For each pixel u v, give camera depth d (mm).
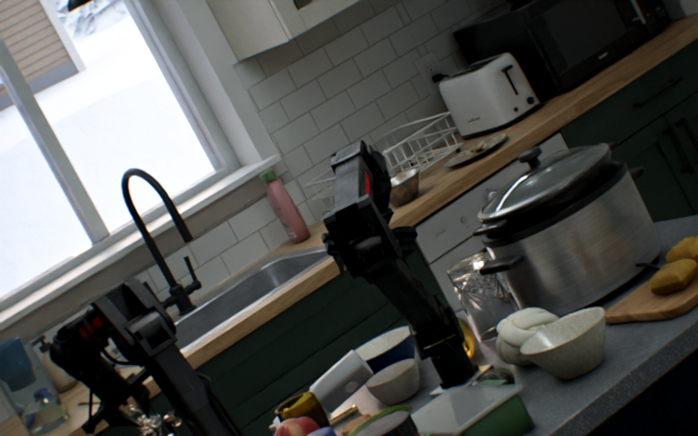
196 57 5876
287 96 5945
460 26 6304
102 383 3464
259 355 5102
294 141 5938
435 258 5400
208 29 5844
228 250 5778
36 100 5683
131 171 5385
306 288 5164
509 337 3317
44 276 5617
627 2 6079
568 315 3261
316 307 5198
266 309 5095
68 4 3204
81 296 5519
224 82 5850
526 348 3221
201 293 5715
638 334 3227
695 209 5906
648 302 3301
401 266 3299
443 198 5420
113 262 5537
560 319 3264
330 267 5209
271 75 5926
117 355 5409
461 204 5466
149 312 3216
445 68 6254
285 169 5919
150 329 3193
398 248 3258
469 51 6178
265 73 5916
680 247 3373
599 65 5991
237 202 5808
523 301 3538
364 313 5280
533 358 3163
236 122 5886
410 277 3326
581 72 5952
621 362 3129
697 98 5965
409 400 3531
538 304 3513
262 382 5097
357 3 6115
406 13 6204
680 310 3204
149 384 4901
